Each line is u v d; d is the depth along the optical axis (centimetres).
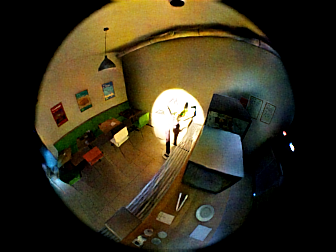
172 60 169.1
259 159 123.5
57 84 85.0
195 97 187.8
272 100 81.3
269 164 77.6
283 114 66.3
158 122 231.9
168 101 139.7
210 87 157.9
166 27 104.3
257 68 79.0
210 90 161.1
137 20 68.1
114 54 210.0
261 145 129.2
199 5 30.1
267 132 110.1
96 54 156.7
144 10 45.0
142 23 80.7
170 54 162.8
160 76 207.6
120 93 297.9
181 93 201.9
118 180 150.3
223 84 139.3
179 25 94.6
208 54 123.8
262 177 81.3
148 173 174.1
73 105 153.7
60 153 99.3
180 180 83.8
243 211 57.8
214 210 46.5
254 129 132.7
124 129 191.2
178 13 56.3
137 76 247.5
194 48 130.4
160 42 154.7
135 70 239.3
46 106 65.9
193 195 66.6
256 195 65.6
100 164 178.3
